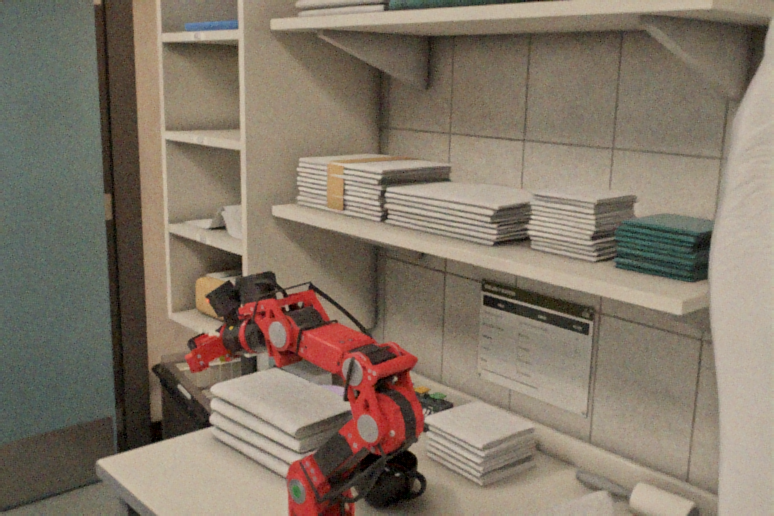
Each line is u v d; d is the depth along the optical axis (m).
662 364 1.430
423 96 1.787
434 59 1.748
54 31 2.894
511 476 1.522
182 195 1.988
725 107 1.290
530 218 1.385
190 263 2.034
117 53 3.096
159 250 3.528
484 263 1.276
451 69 1.715
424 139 1.801
